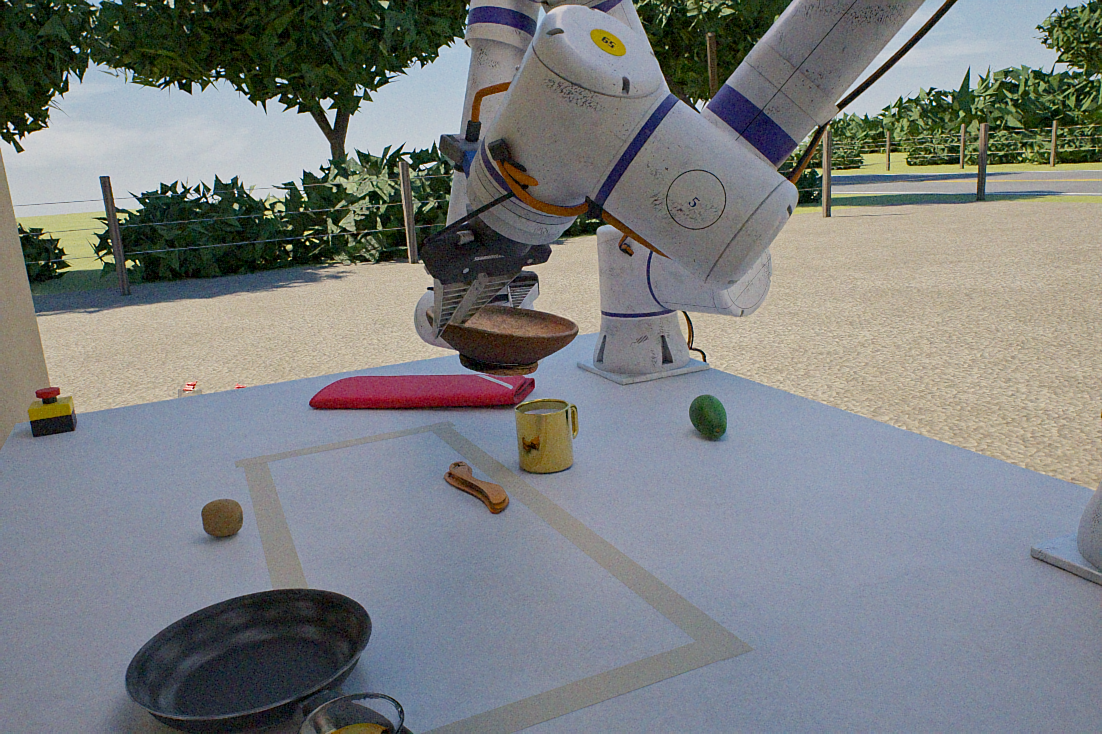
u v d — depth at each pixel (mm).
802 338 5297
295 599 854
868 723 667
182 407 1750
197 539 1096
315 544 1057
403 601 903
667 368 1724
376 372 1939
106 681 795
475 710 715
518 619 851
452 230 762
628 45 647
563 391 1674
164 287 10220
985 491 1078
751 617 827
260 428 1565
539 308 7015
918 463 1185
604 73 609
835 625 803
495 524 1079
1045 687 696
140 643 856
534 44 631
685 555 962
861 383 4238
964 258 8154
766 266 1594
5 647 867
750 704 698
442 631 839
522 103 646
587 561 963
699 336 5554
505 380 1644
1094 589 836
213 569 1008
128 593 963
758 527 1020
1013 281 6758
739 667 749
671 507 1094
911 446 1251
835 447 1268
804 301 6522
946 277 7159
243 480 1300
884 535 978
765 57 734
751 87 738
